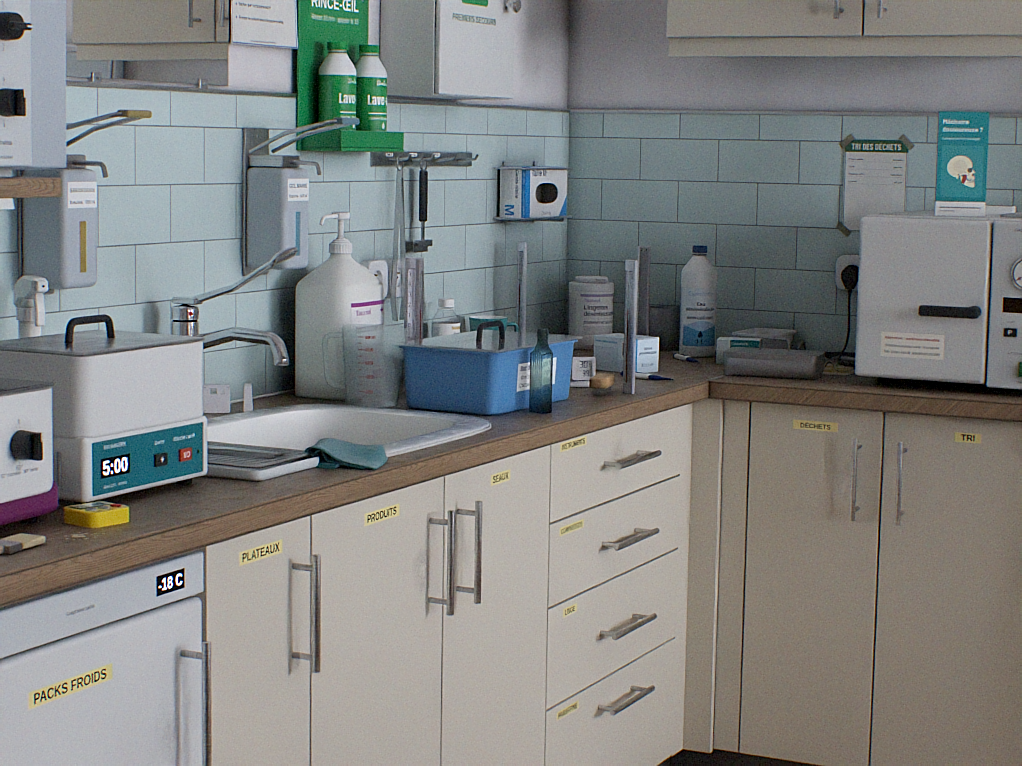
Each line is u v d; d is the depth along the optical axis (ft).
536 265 15.608
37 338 8.853
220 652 8.673
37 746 7.566
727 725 13.851
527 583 11.450
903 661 13.229
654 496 13.123
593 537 12.261
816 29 13.940
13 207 9.729
